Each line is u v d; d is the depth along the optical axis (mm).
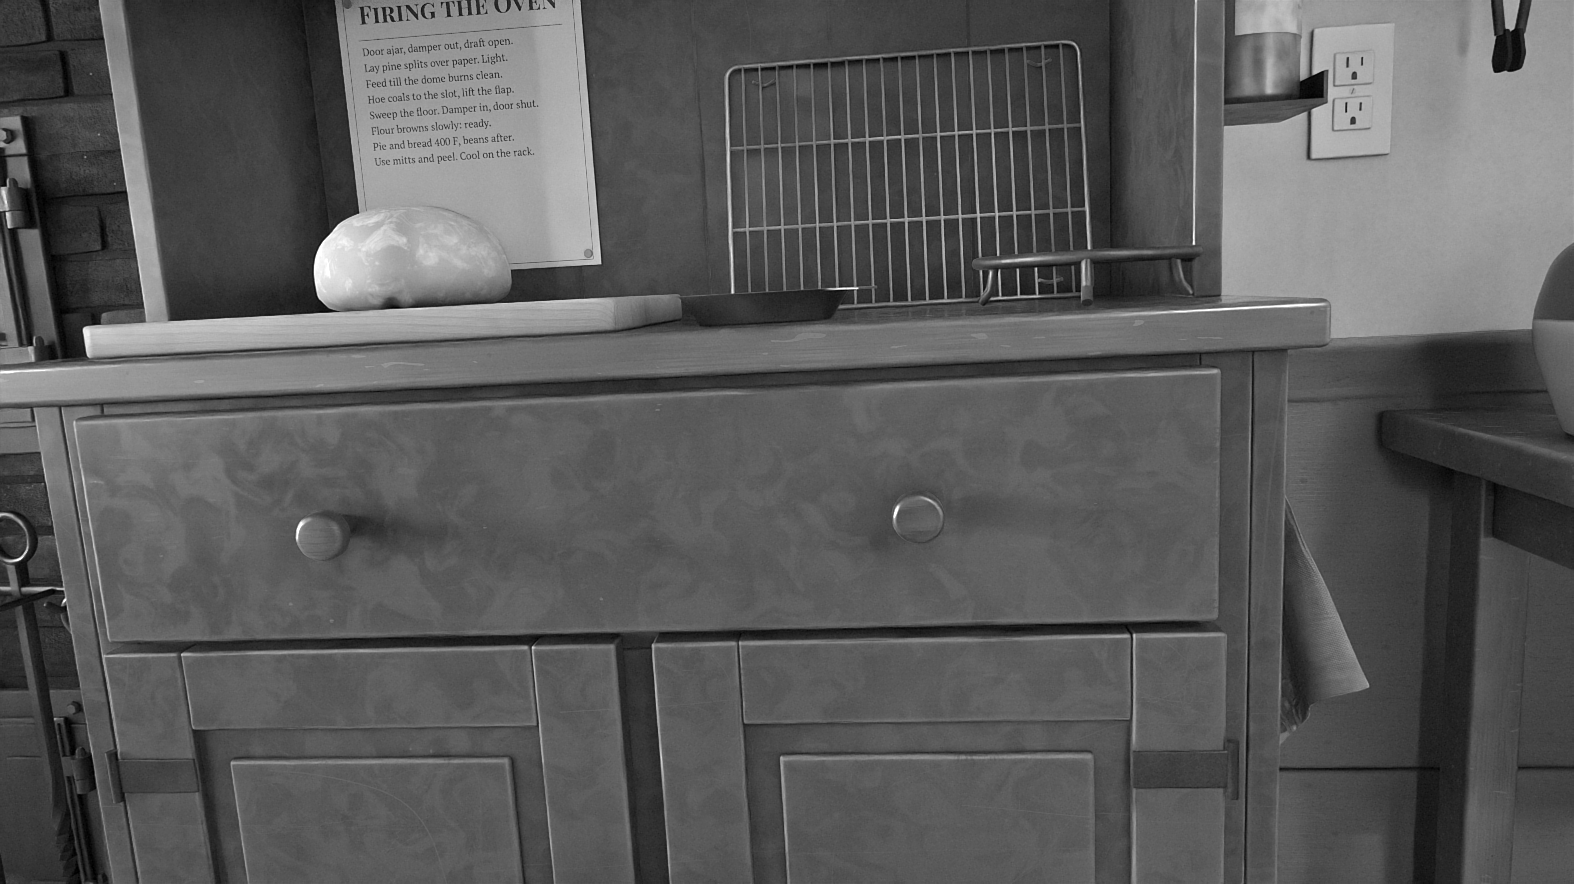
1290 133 911
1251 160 918
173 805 672
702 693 625
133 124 742
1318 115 901
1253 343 561
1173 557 584
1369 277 925
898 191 934
